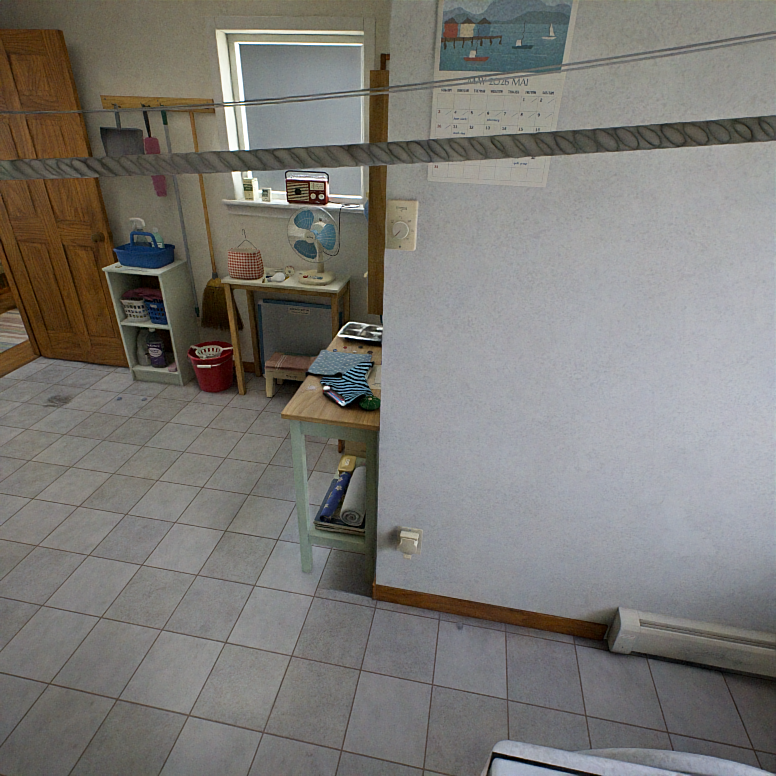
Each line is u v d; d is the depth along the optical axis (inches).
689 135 3.30
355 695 64.27
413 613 75.05
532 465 59.96
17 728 59.66
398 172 46.74
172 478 100.52
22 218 124.51
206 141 113.32
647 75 39.81
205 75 106.70
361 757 58.09
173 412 122.15
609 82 40.48
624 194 44.18
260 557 83.52
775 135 3.24
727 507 57.80
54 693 63.32
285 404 127.10
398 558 72.05
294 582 79.31
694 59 38.79
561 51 40.00
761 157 41.04
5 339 155.83
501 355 53.79
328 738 59.74
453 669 67.67
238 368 126.47
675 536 61.16
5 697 62.70
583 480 59.66
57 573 79.42
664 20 38.00
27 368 139.85
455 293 51.39
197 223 123.28
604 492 59.94
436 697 64.34
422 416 59.45
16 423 115.89
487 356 54.15
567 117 42.17
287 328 131.26
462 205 47.12
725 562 61.68
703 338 48.99
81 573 79.56
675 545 61.82
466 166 45.25
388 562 72.85
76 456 105.79
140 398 127.46
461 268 50.02
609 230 45.82
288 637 71.01
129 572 80.02
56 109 109.81
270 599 76.42
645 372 51.75
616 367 52.07
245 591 77.54
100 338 138.25
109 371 139.90
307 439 113.88
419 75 42.66
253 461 106.19
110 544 84.98
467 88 42.37
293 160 3.75
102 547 84.35
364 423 63.60
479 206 46.88
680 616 67.43
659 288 47.48
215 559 82.85
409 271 51.16
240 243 123.76
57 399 125.79
